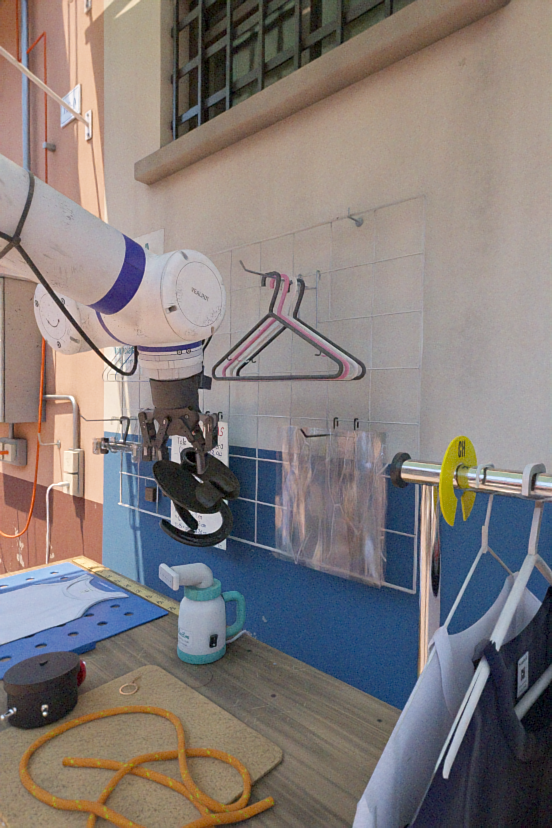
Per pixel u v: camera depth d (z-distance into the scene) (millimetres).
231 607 1245
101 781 652
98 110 1664
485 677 346
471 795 333
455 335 850
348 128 993
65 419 1863
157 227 1445
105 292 496
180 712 792
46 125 1867
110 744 719
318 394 1051
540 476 411
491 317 809
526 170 773
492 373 809
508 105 790
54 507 1934
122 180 1570
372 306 928
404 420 916
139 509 1468
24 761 673
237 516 1226
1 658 951
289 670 926
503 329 797
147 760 673
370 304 962
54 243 441
